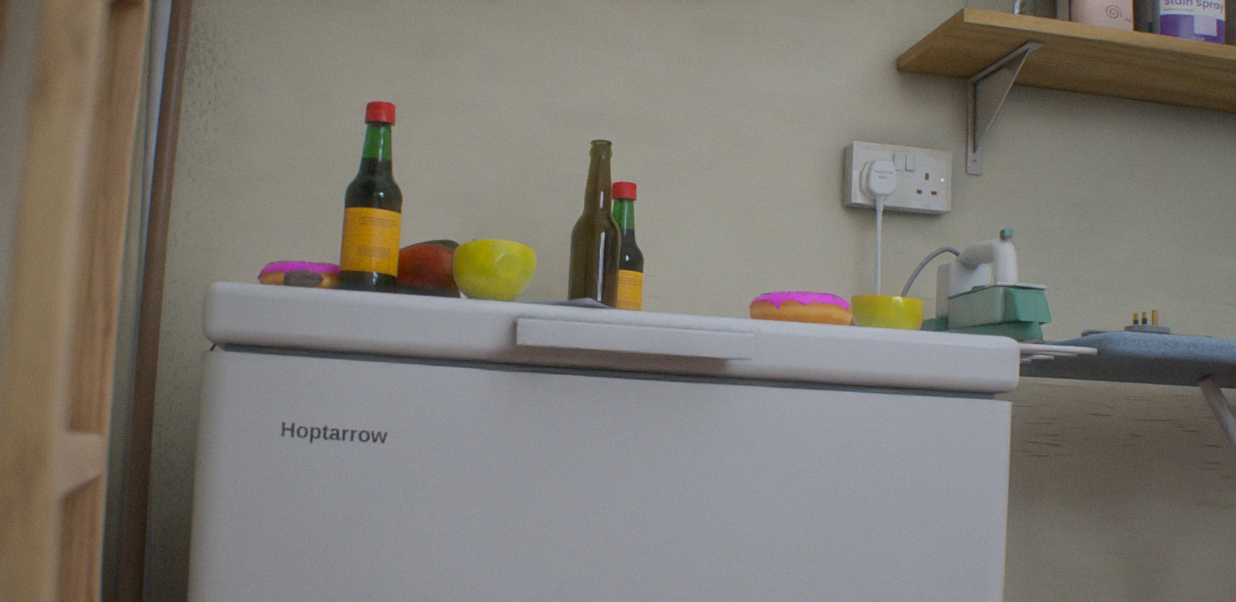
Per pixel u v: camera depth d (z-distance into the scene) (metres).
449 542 1.388
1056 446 2.125
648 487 1.424
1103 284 2.163
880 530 1.458
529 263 1.472
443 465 1.394
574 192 2.043
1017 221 2.149
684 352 1.404
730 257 2.071
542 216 2.032
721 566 1.428
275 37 1.995
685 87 2.084
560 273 2.029
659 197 2.062
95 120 0.984
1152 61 1.993
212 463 1.360
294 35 1.999
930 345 1.482
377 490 1.381
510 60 2.046
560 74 2.056
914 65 2.105
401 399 1.393
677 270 2.056
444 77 2.029
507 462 1.404
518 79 2.046
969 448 1.482
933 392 1.503
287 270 1.488
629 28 2.079
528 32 2.055
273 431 1.370
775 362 1.453
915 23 2.153
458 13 2.041
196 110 1.967
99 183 0.980
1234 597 2.152
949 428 1.481
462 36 2.038
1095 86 2.144
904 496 1.466
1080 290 2.156
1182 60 1.976
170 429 1.921
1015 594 2.093
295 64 1.996
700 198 2.072
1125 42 1.925
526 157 2.037
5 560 0.492
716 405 1.443
